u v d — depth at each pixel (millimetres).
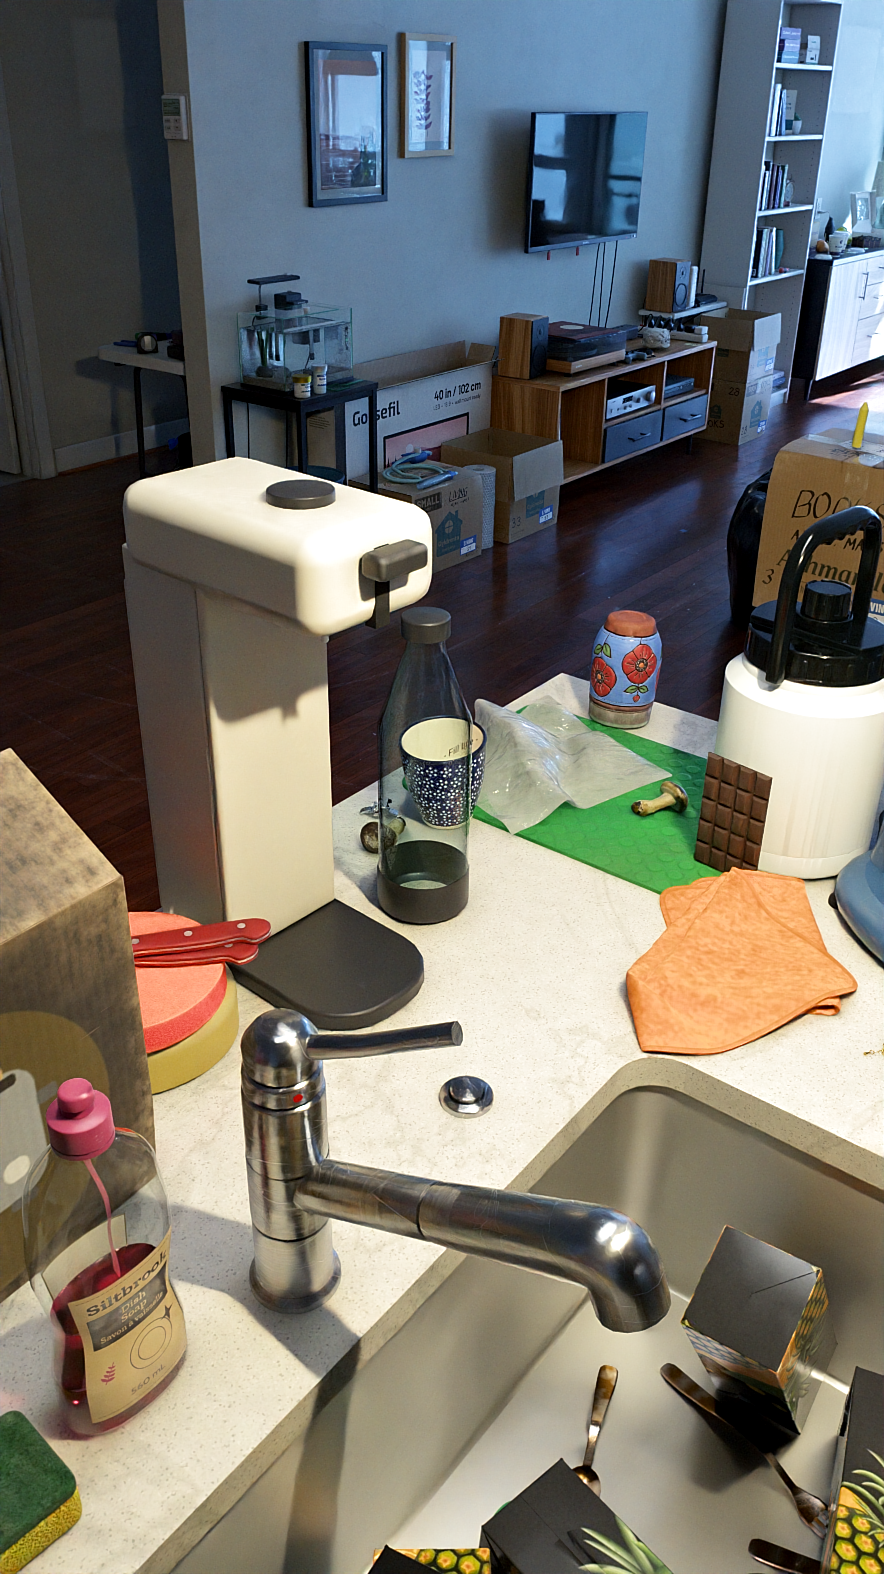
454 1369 911
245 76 3912
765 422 6536
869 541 1181
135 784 3229
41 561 4709
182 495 905
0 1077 729
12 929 706
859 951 1125
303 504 871
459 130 4777
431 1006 1051
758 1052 1006
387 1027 1027
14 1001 719
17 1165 763
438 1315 864
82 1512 673
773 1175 985
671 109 5904
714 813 1209
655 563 4775
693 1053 997
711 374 6019
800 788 1165
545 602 4399
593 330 5273
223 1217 853
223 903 1049
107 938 765
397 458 4820
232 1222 849
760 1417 991
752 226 6274
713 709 3662
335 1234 841
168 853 1081
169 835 1069
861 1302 975
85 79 5226
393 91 4438
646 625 1456
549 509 5114
